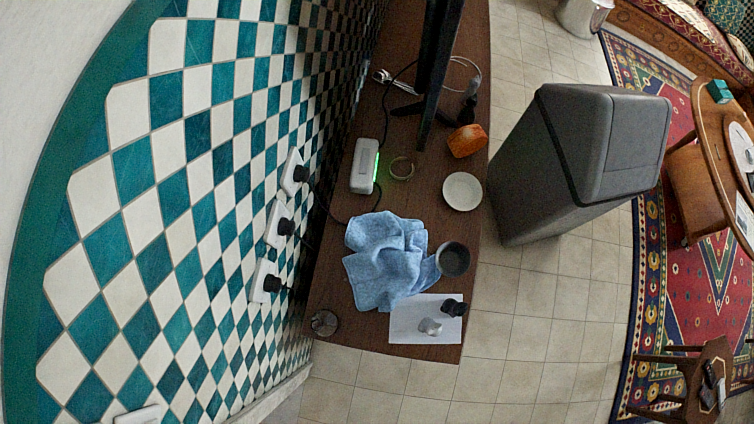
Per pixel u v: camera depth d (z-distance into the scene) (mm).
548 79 1629
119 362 206
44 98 109
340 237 827
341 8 696
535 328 1238
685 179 1324
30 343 104
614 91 650
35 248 116
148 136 228
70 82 127
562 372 1171
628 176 698
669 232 1352
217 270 404
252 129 435
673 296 1240
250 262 518
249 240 501
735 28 1308
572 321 1240
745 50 1267
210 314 393
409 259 745
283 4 407
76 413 137
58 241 141
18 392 82
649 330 1195
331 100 834
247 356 546
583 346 1202
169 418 280
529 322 1247
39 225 119
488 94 961
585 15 1568
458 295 784
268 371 687
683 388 1062
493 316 1259
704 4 1478
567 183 785
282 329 770
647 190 759
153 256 262
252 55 374
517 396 1149
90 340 171
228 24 296
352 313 772
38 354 112
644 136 638
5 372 76
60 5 93
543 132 869
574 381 1154
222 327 434
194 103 284
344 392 1168
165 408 275
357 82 1129
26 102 95
